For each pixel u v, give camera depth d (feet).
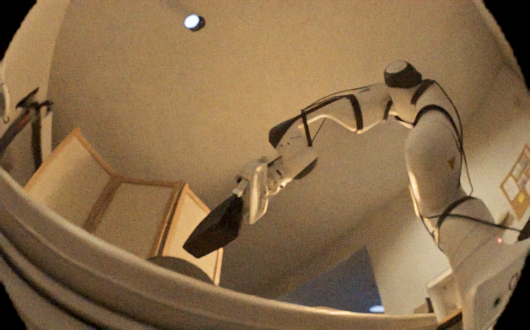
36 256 0.451
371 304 16.926
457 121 6.492
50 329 0.396
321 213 9.313
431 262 5.996
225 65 5.867
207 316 0.664
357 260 11.764
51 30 4.025
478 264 0.654
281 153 2.409
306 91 6.297
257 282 13.134
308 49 5.560
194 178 8.253
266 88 6.272
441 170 1.009
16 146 4.186
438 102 1.404
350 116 2.166
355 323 0.969
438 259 5.801
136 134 7.132
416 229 7.172
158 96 6.359
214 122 6.922
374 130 6.971
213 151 7.555
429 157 1.014
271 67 5.901
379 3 4.546
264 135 7.188
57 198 3.062
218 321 0.678
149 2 4.616
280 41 5.456
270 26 5.212
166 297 0.641
